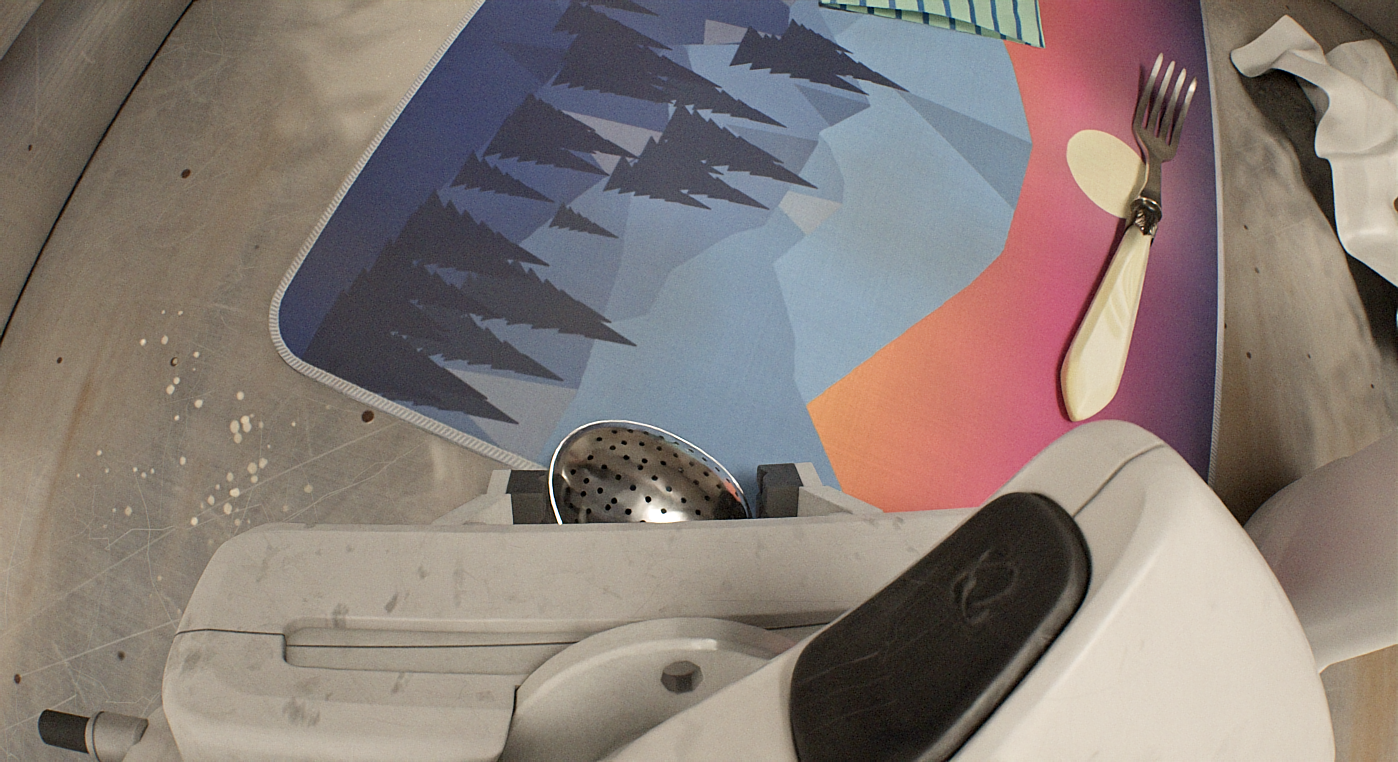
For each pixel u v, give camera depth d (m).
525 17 0.323
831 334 0.287
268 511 0.241
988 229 0.315
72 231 0.264
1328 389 0.322
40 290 0.253
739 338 0.282
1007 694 0.065
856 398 0.279
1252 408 0.309
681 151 0.307
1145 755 0.066
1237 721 0.070
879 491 0.268
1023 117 0.342
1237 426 0.304
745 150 0.311
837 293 0.293
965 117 0.336
